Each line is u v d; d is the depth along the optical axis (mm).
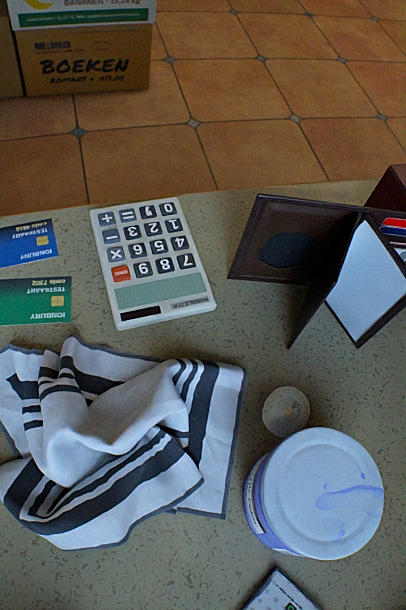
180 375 402
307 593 350
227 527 369
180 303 452
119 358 429
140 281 458
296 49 2124
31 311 439
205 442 398
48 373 383
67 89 1705
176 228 494
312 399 436
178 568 348
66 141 1590
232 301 478
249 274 483
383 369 463
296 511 310
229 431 401
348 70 2101
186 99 1797
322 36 2234
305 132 1798
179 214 508
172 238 486
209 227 522
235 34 2114
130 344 439
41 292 451
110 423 373
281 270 471
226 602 340
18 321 432
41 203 1437
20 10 1377
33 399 384
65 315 443
